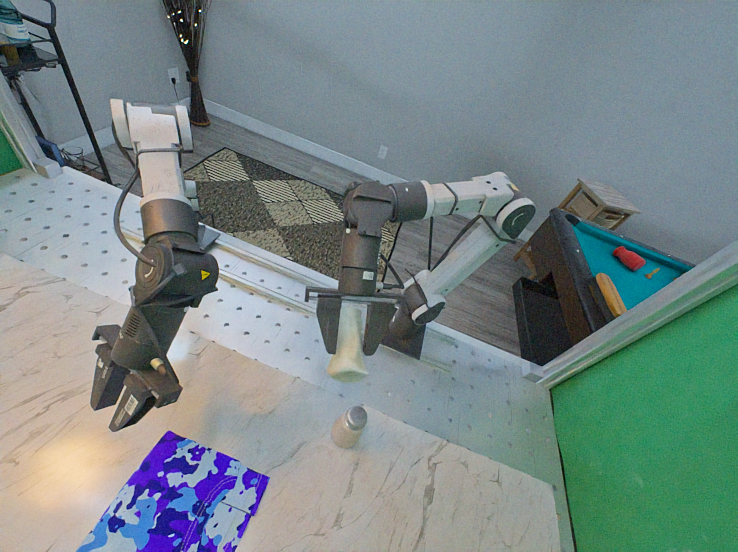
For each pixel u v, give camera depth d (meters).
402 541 0.523
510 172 2.590
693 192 2.354
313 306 0.772
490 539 0.561
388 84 2.378
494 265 2.554
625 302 1.326
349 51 2.297
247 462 0.536
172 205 0.373
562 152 2.393
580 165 2.423
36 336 0.573
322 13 2.184
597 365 0.721
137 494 0.463
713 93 1.959
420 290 0.671
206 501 0.481
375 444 0.614
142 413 0.398
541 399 0.814
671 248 2.680
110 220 0.797
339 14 2.164
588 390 0.715
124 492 0.460
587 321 1.136
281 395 0.626
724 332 0.501
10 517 0.420
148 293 0.328
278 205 2.269
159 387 0.362
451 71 2.223
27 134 0.779
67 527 0.429
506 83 2.190
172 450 0.509
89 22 1.808
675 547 0.454
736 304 0.504
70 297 0.638
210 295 0.734
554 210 1.691
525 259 2.569
